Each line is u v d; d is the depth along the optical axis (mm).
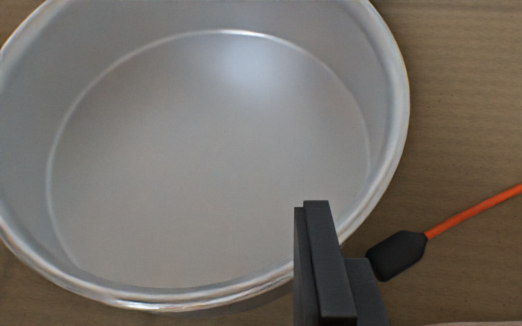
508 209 239
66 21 255
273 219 244
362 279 93
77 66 276
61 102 274
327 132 265
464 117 265
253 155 262
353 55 253
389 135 201
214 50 298
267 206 247
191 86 286
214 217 246
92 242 245
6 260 245
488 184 246
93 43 276
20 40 238
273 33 296
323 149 260
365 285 91
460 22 296
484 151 255
